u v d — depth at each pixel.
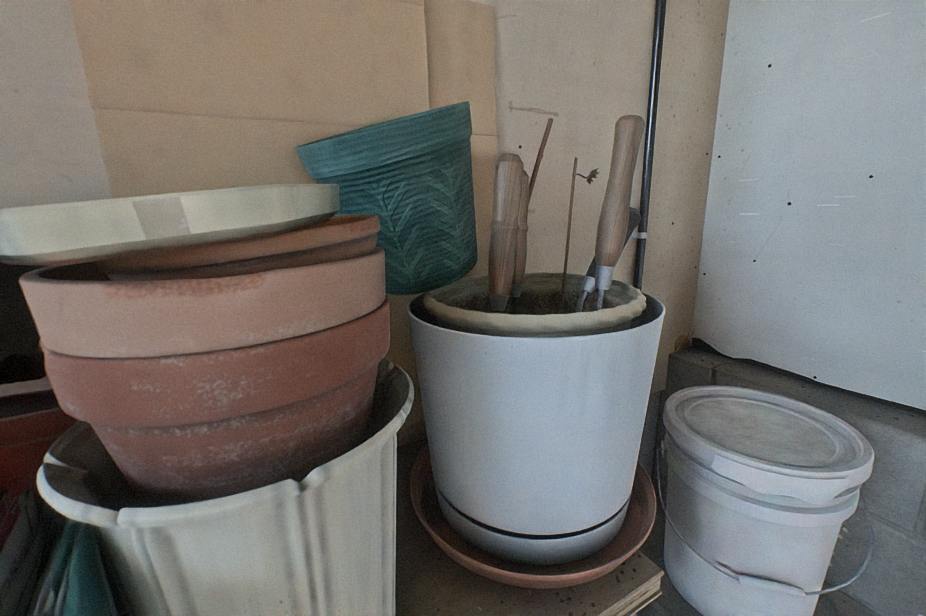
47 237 0.197
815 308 0.943
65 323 0.232
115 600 0.451
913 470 0.764
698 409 0.843
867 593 0.850
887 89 0.794
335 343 0.284
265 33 0.549
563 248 0.903
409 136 0.443
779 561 0.681
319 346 0.274
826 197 0.898
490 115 0.744
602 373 0.418
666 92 0.965
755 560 0.694
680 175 1.049
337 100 0.607
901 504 0.785
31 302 0.243
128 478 0.293
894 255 0.817
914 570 0.781
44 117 0.473
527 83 0.777
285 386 0.264
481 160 0.751
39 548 0.304
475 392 0.440
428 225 0.507
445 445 0.502
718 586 0.744
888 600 0.822
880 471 0.805
